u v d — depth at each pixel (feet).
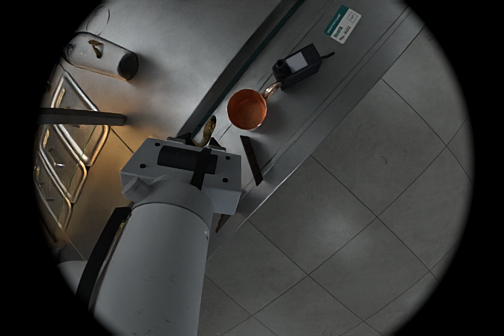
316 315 4.710
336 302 4.549
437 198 3.758
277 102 1.532
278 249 4.661
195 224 0.501
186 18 1.404
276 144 1.578
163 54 1.482
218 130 1.662
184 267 0.403
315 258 4.504
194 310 0.374
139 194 0.504
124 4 1.496
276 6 1.268
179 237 0.440
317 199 4.310
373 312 4.387
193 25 1.401
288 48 1.449
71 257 2.121
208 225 0.563
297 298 4.746
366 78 1.374
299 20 1.409
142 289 0.323
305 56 1.230
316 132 1.503
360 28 1.328
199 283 0.428
